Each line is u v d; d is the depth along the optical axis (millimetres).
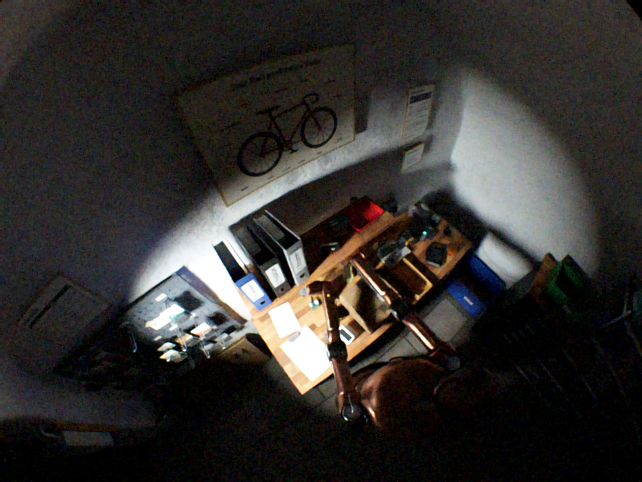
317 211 1301
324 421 1868
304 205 1200
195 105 532
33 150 295
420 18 679
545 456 1133
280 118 729
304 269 1072
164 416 1486
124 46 312
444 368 847
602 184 722
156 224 741
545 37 317
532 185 1359
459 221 2255
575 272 1265
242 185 838
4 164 231
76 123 359
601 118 412
